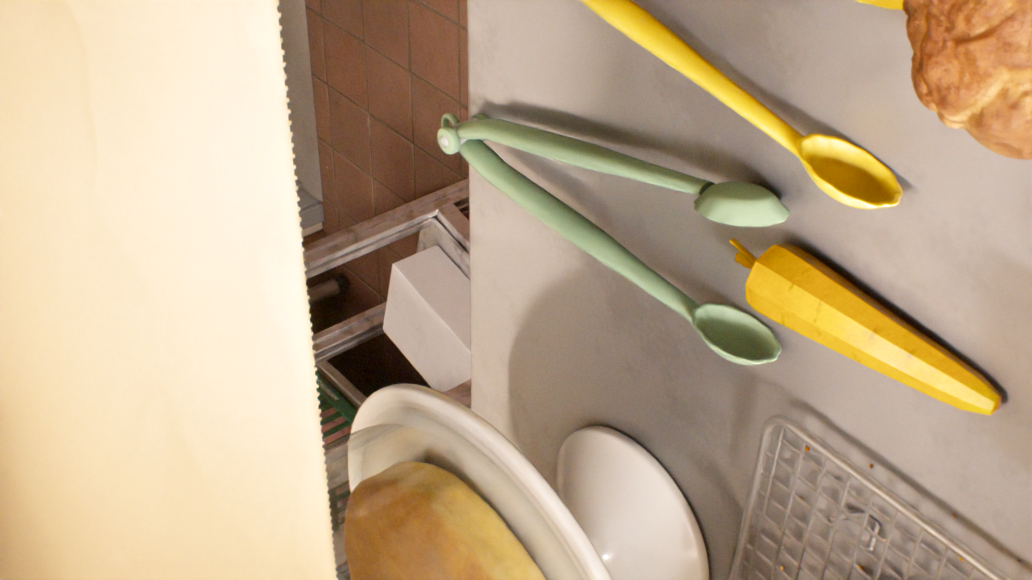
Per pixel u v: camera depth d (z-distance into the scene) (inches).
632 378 29.38
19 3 10.70
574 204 28.60
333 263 90.82
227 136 12.46
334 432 108.47
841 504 24.12
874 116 21.15
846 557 25.88
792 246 23.38
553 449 33.36
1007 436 21.50
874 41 20.59
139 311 12.90
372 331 100.84
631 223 27.26
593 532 30.04
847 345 22.18
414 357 96.36
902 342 21.64
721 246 25.30
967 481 22.57
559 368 31.66
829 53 21.39
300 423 14.98
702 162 24.82
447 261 94.48
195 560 15.11
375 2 101.10
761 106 22.18
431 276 93.28
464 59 94.47
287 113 12.73
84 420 13.29
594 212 28.13
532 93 28.27
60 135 11.48
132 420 13.55
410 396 28.09
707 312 25.45
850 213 22.35
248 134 12.59
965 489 22.68
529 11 27.26
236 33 11.96
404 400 28.41
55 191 11.75
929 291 21.63
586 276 29.28
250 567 15.72
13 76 11.01
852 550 25.66
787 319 22.92
